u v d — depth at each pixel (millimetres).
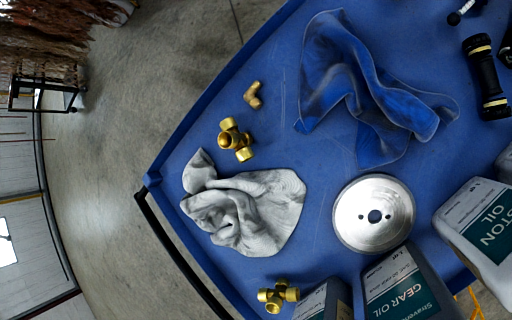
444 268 206
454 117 176
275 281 324
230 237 327
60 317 2884
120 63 1779
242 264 348
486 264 94
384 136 203
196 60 1363
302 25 264
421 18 191
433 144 210
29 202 3189
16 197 2897
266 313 340
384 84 223
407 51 209
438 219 197
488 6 134
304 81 271
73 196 2715
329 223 279
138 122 1687
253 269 340
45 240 3330
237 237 340
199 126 355
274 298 265
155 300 1960
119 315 2667
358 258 264
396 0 192
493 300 622
